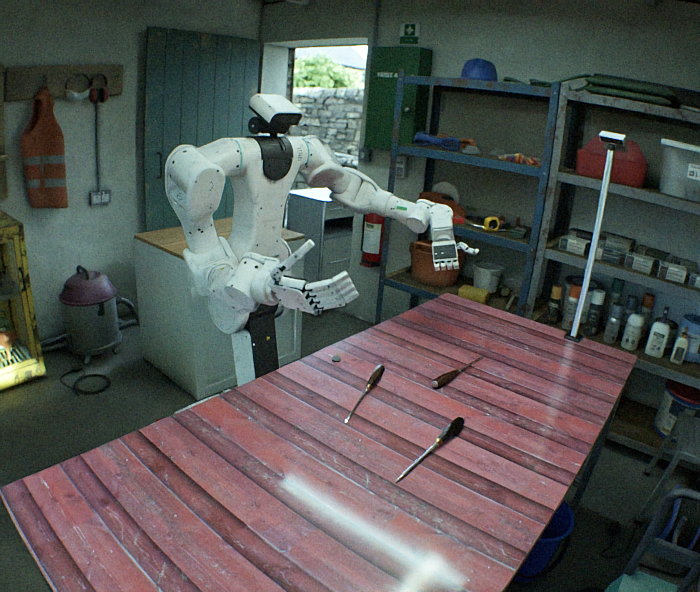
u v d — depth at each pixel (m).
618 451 2.356
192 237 1.300
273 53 3.779
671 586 0.978
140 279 2.711
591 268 1.622
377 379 1.349
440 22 2.772
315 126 9.870
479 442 1.133
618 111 2.299
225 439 1.074
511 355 1.575
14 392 2.388
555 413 1.262
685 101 1.902
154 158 3.181
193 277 1.306
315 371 1.396
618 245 2.323
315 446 1.083
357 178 1.737
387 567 0.778
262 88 3.815
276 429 1.129
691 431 1.847
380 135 3.083
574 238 2.340
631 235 2.440
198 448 1.033
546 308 2.706
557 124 2.131
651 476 2.152
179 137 3.304
